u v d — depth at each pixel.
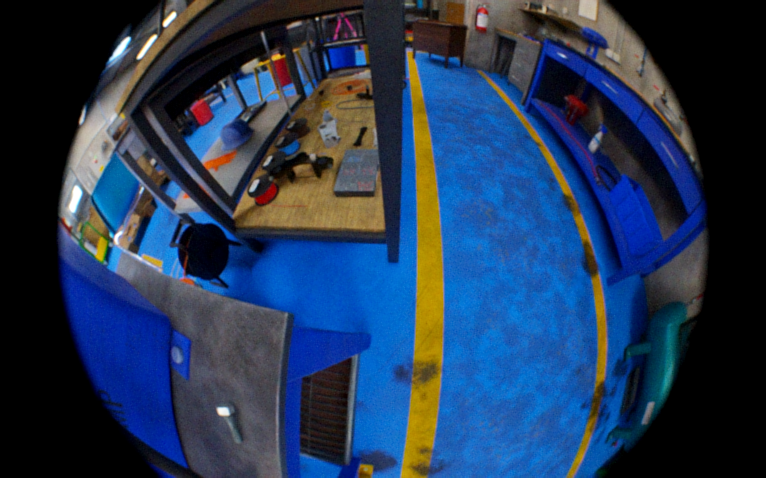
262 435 0.074
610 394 0.303
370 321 0.668
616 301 0.549
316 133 0.843
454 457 0.390
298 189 0.677
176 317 0.112
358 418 0.503
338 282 0.740
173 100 0.323
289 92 1.744
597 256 0.688
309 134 0.845
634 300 0.506
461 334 0.624
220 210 0.551
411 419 0.493
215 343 0.105
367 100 0.979
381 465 0.397
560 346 0.536
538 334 0.581
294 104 1.120
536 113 1.373
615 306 0.539
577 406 0.365
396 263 0.763
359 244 0.808
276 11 0.275
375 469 0.387
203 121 1.769
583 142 0.903
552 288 0.657
